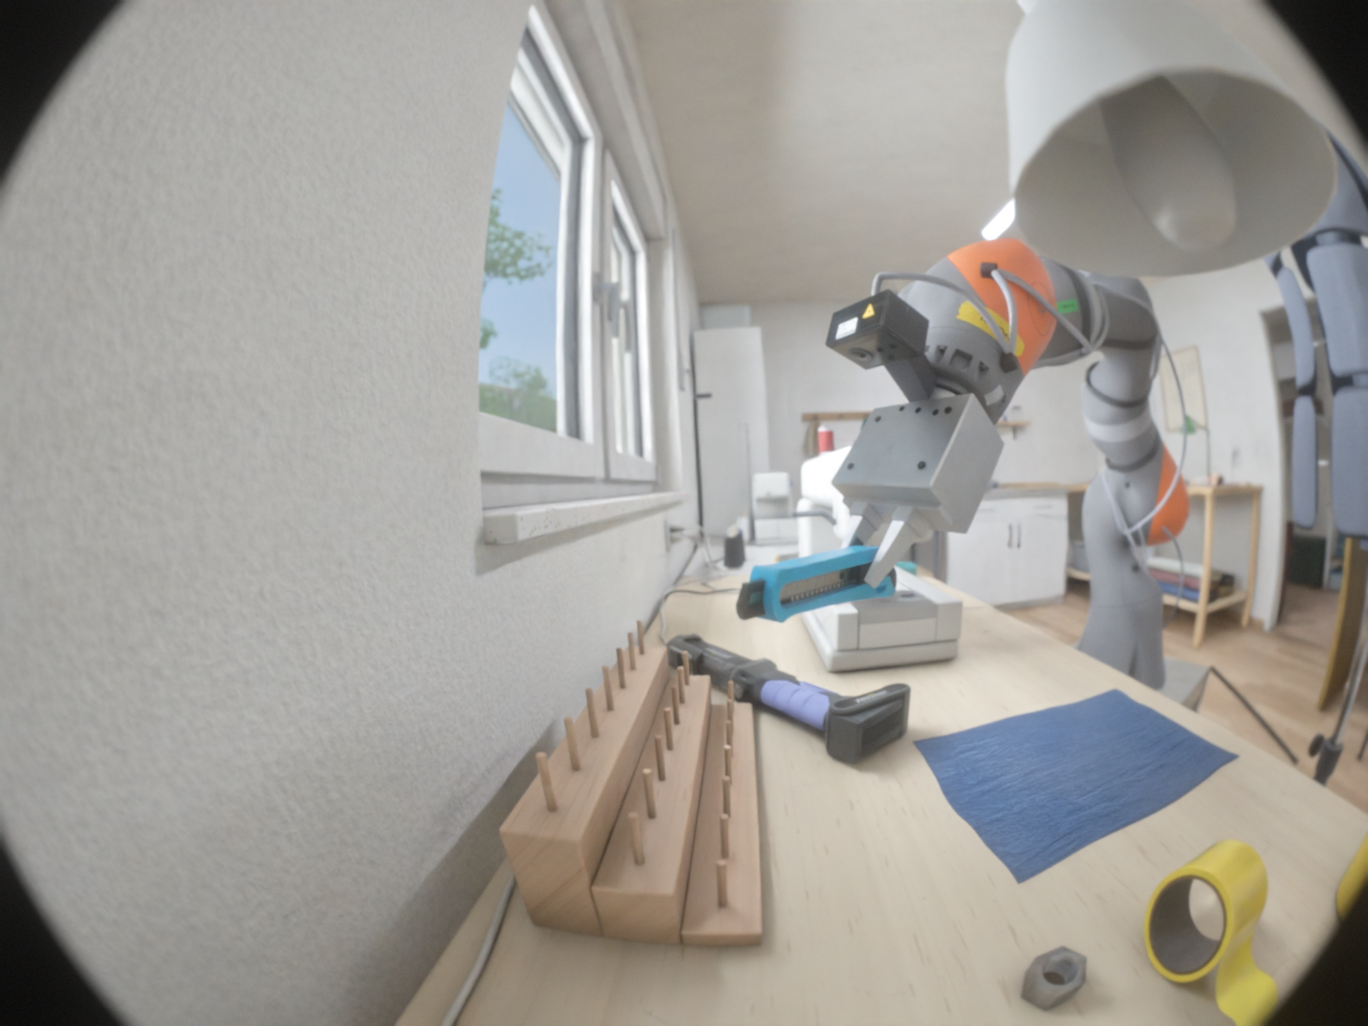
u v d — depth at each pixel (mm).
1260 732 670
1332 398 1103
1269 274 940
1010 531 2788
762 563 1463
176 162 60
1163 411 2282
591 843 199
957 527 292
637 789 278
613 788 249
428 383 273
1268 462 1287
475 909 196
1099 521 679
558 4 534
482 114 288
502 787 322
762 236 2390
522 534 353
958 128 1273
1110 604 651
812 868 239
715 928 184
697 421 2652
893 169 1651
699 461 2653
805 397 3443
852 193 1896
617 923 185
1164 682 565
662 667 446
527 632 410
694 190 1913
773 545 1883
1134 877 133
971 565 2870
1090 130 100
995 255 315
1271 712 708
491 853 281
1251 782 129
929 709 432
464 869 242
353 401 203
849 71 1079
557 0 522
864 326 296
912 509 298
